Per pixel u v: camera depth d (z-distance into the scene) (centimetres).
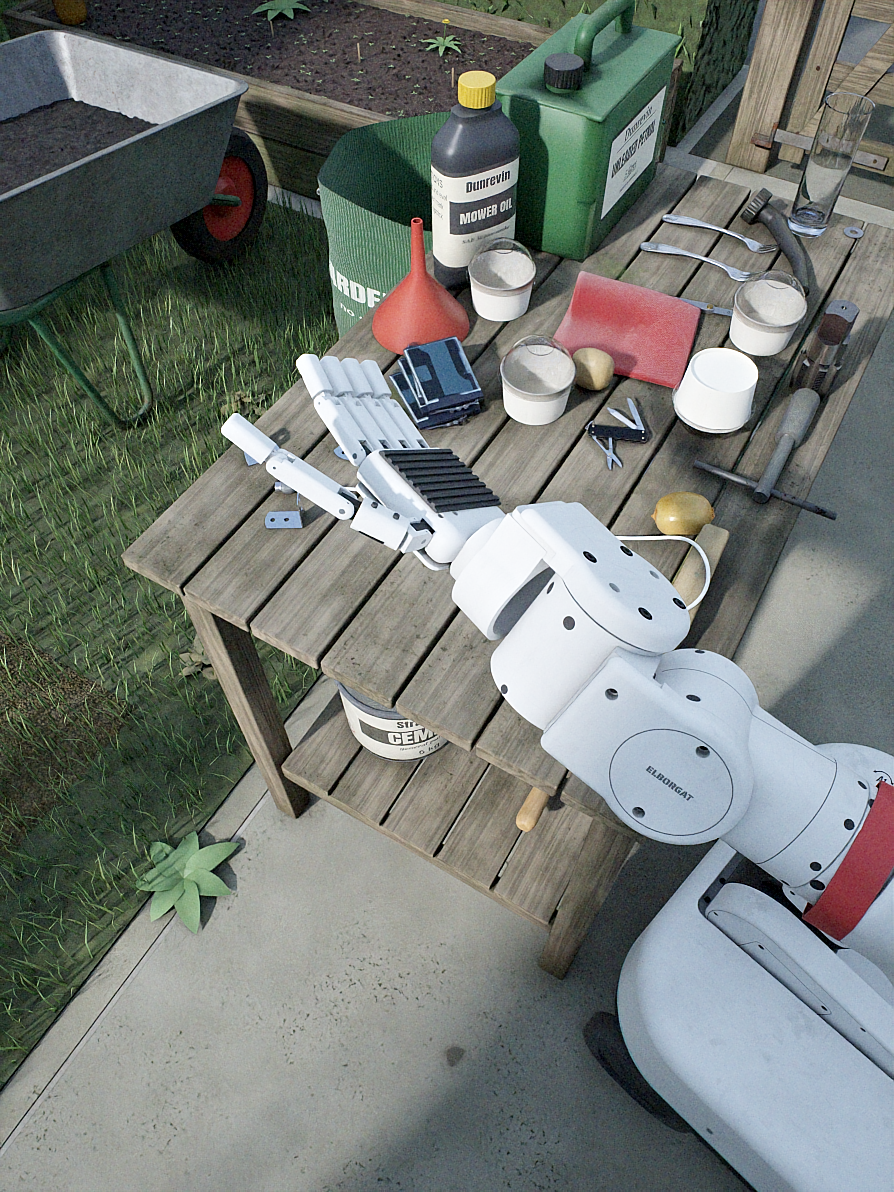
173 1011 130.5
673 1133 120.7
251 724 118.7
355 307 192.9
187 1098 123.8
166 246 238.3
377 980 132.8
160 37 268.1
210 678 163.5
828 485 190.7
